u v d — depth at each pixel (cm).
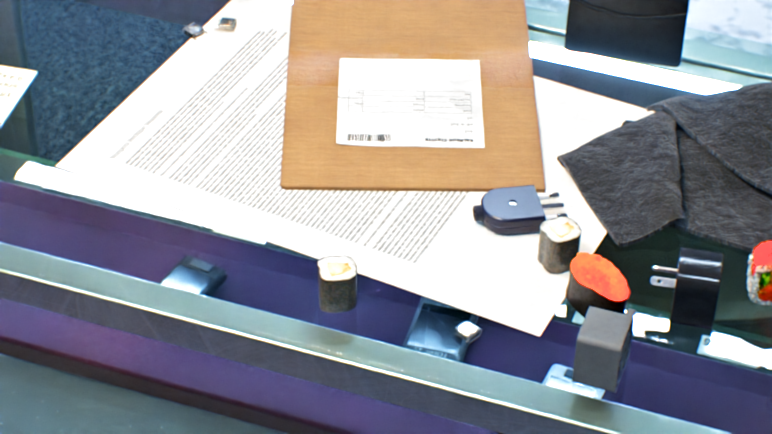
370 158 148.0
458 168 147.2
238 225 141.8
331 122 151.6
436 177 146.3
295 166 147.1
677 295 131.8
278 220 142.4
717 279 130.6
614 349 125.8
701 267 131.3
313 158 147.9
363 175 146.3
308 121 151.7
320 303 134.2
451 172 146.8
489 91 155.5
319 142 149.5
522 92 155.5
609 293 131.9
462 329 132.3
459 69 157.8
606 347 125.9
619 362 126.5
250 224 141.9
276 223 142.1
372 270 138.0
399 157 148.2
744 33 189.0
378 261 138.8
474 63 158.5
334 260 134.0
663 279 132.7
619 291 131.7
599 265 133.2
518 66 158.3
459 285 136.9
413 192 145.3
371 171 146.7
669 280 132.7
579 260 134.2
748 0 193.8
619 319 127.8
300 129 150.8
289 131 150.6
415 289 136.4
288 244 140.2
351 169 146.9
